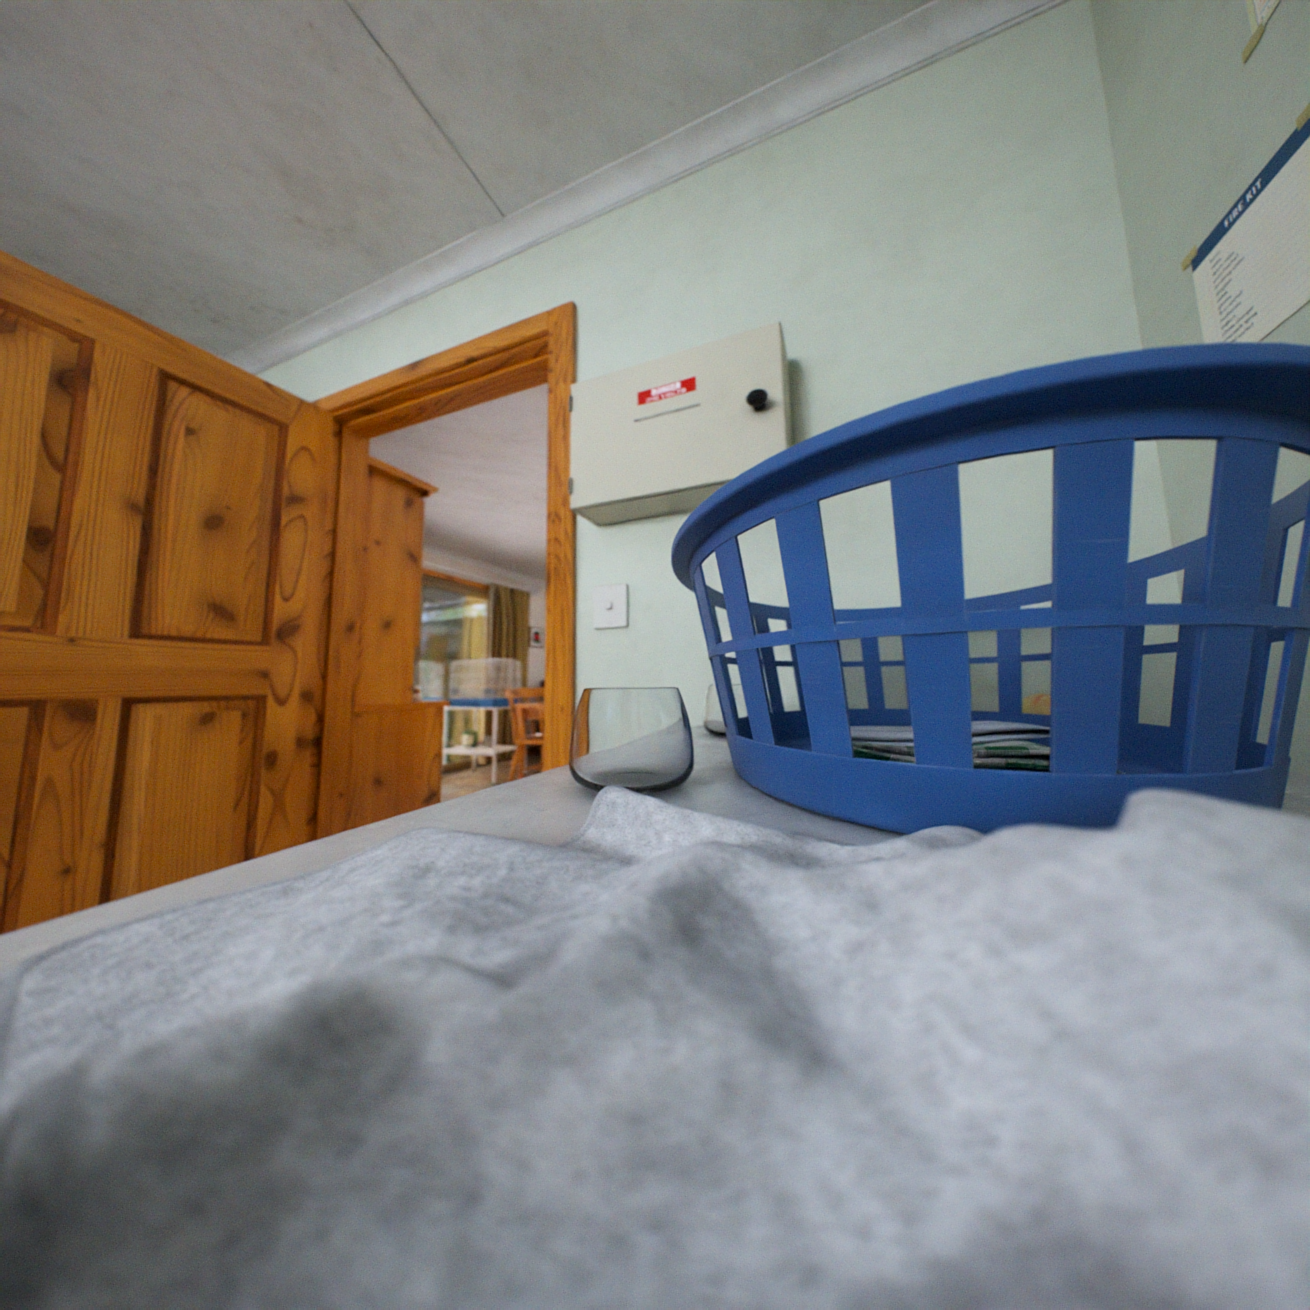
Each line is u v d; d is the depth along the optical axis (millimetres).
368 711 1533
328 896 142
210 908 141
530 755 4484
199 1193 53
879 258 772
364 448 1440
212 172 957
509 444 2053
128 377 946
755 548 806
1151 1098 51
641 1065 67
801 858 159
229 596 1075
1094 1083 56
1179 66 532
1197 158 515
